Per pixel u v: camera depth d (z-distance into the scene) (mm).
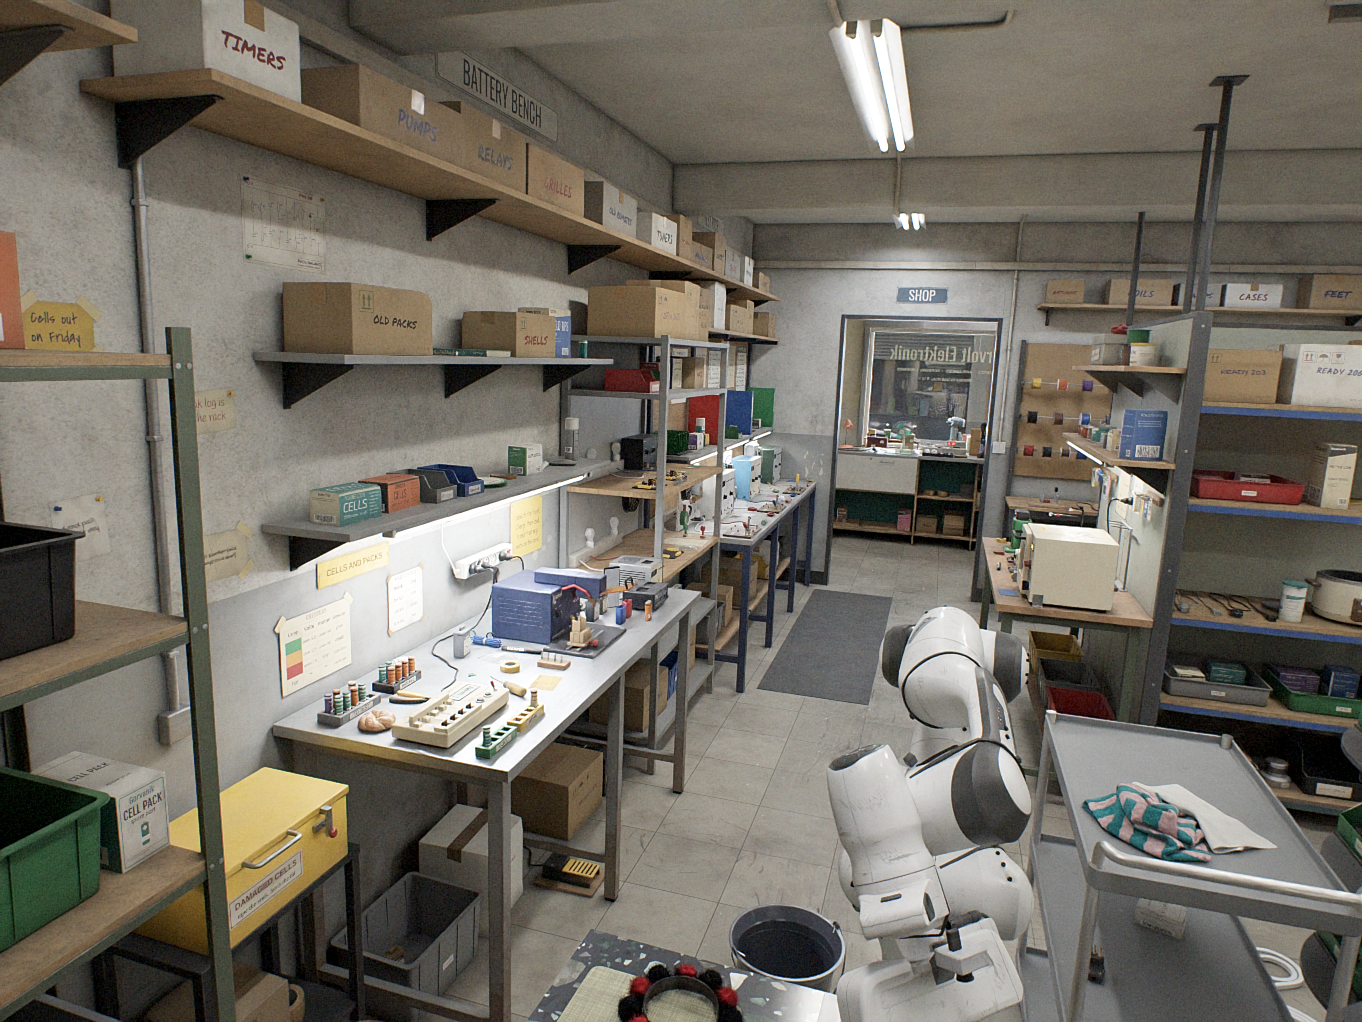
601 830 3204
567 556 3620
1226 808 1832
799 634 5574
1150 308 5591
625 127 3897
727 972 1463
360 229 2235
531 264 3164
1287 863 1628
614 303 3427
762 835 3210
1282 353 3288
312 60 2015
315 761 2133
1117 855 1489
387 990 2147
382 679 2297
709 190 4589
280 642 2079
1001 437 6260
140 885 1284
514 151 2498
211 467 1839
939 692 1082
